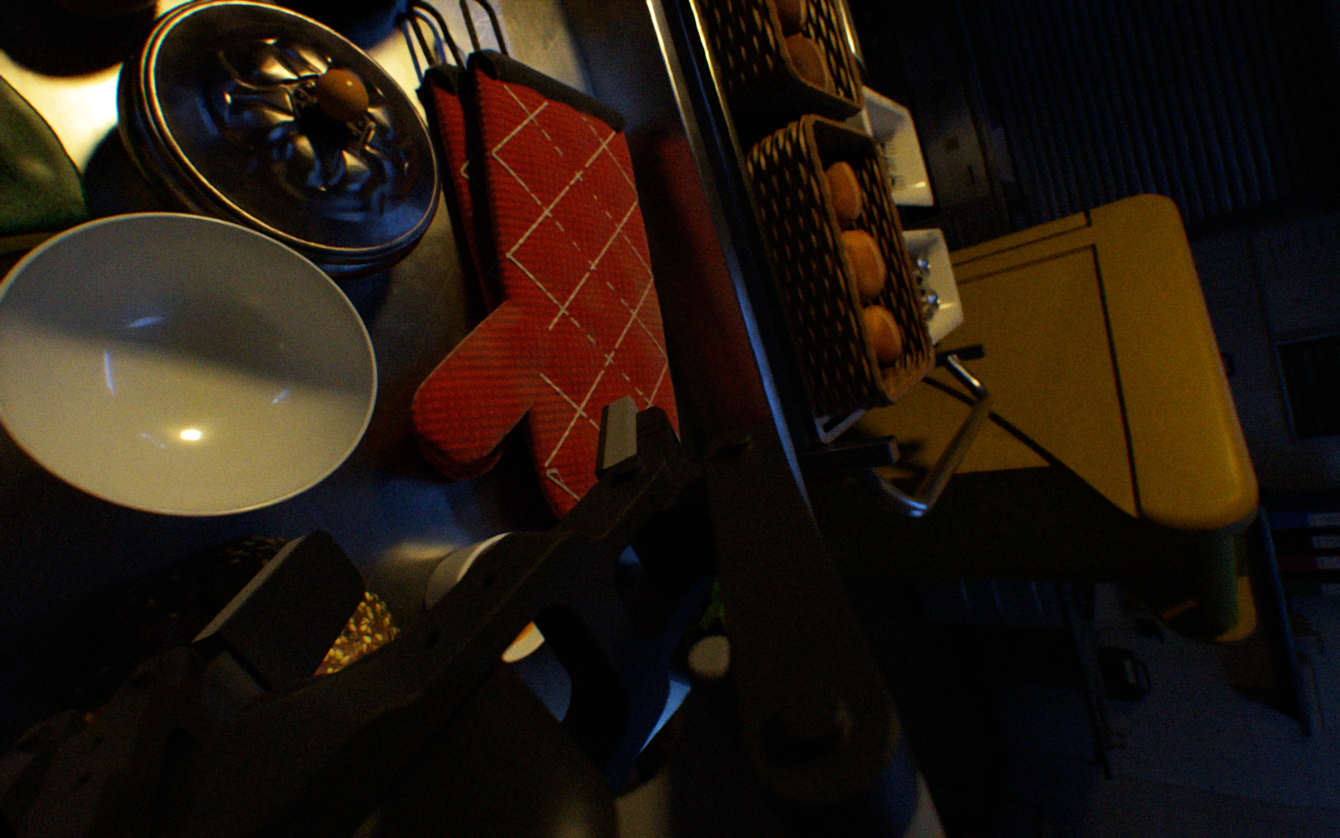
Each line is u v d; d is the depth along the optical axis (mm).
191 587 220
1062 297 1131
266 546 241
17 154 200
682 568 94
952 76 2278
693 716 57
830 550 1707
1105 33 2502
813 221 560
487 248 357
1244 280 2472
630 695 80
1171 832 2916
